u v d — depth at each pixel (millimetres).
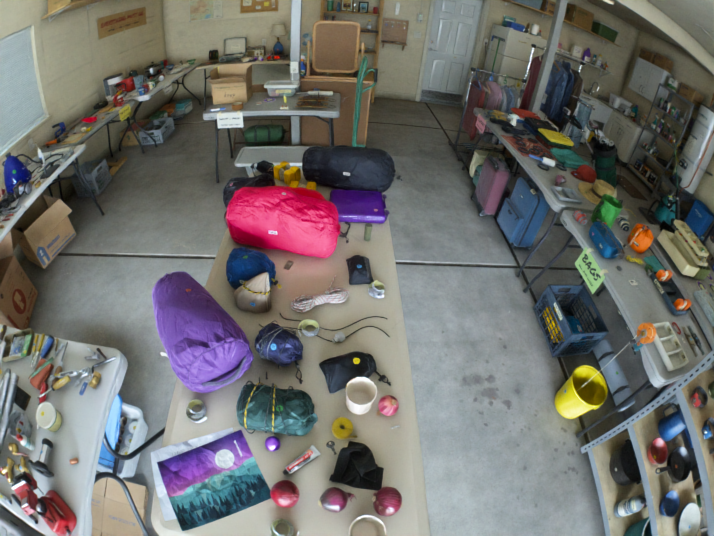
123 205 2733
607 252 1504
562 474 1391
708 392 863
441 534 1205
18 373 777
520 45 3996
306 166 1655
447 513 1281
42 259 2021
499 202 2838
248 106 2641
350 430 857
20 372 783
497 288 2353
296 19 2493
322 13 3995
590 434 1550
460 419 1642
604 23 3706
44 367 810
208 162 3353
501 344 2005
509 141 2547
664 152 4108
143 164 3312
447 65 5032
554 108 3291
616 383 1683
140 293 2033
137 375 1615
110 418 1277
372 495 751
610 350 1835
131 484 1159
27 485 427
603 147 2675
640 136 4286
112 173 3114
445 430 1595
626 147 4588
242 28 4308
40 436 655
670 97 3644
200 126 4104
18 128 1791
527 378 1832
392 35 4561
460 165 3709
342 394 959
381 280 1301
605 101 5111
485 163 2829
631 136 4412
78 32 2161
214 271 1266
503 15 4214
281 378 977
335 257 1370
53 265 2103
